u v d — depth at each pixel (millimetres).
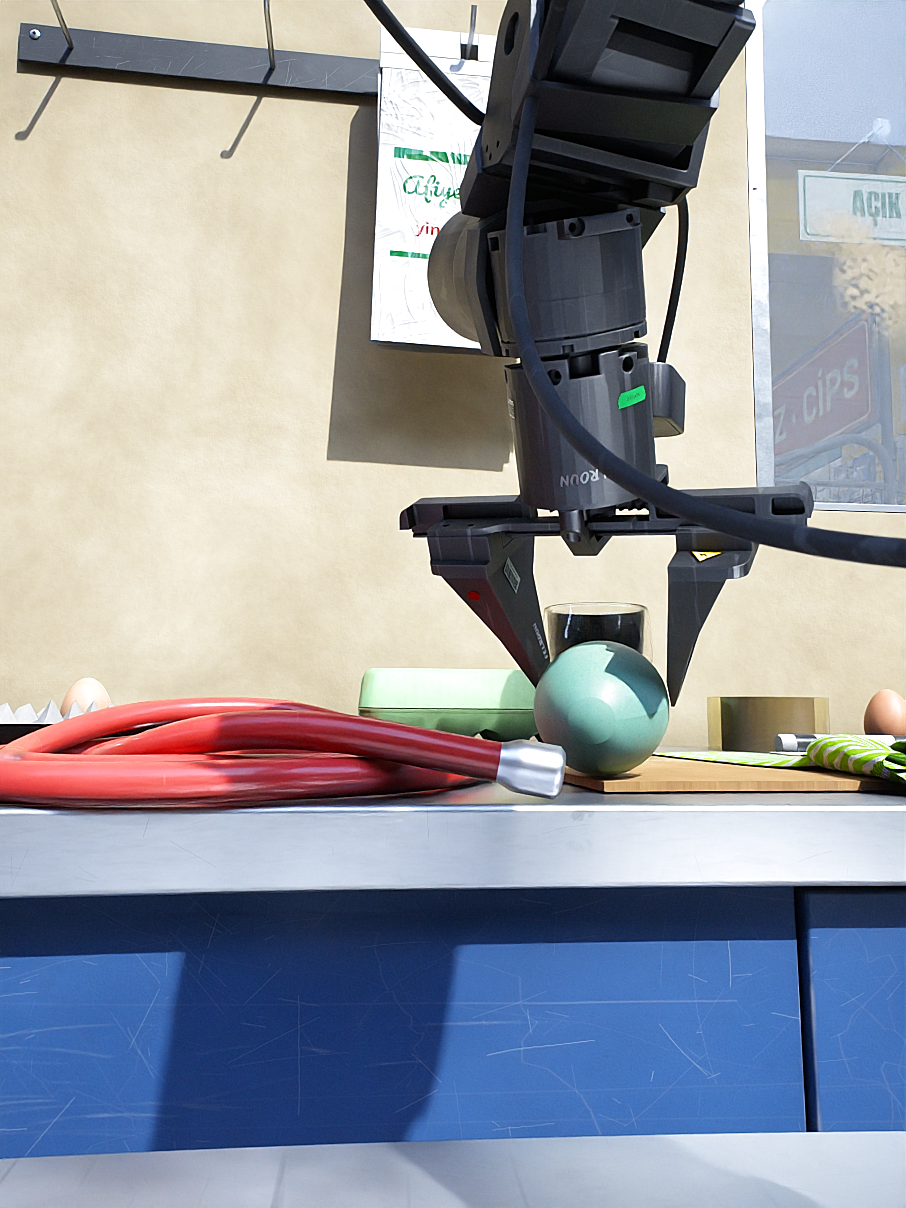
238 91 948
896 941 350
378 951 332
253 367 913
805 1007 348
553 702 370
